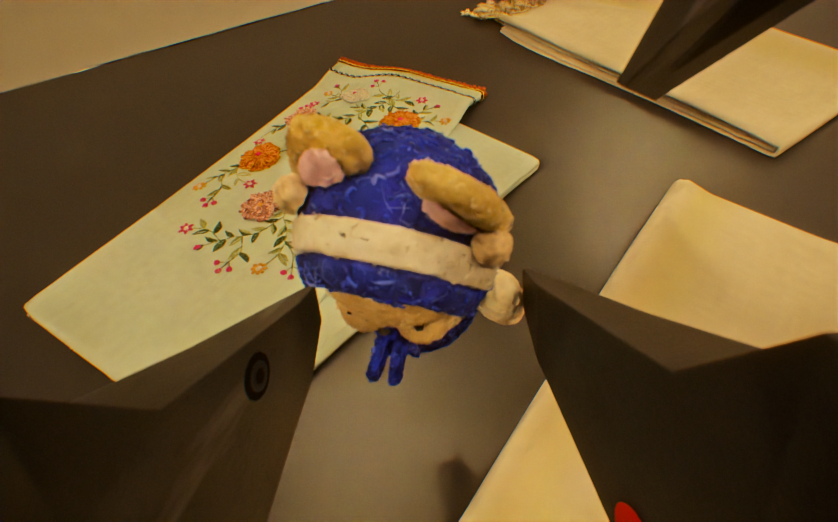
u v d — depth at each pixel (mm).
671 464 58
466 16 516
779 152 318
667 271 243
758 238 263
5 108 421
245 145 355
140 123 393
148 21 474
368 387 220
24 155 368
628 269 238
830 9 485
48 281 276
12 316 259
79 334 238
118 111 408
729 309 232
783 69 390
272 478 84
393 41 480
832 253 254
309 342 102
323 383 223
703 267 248
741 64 400
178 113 401
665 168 321
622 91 393
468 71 429
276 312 92
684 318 228
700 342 63
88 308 249
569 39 445
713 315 230
